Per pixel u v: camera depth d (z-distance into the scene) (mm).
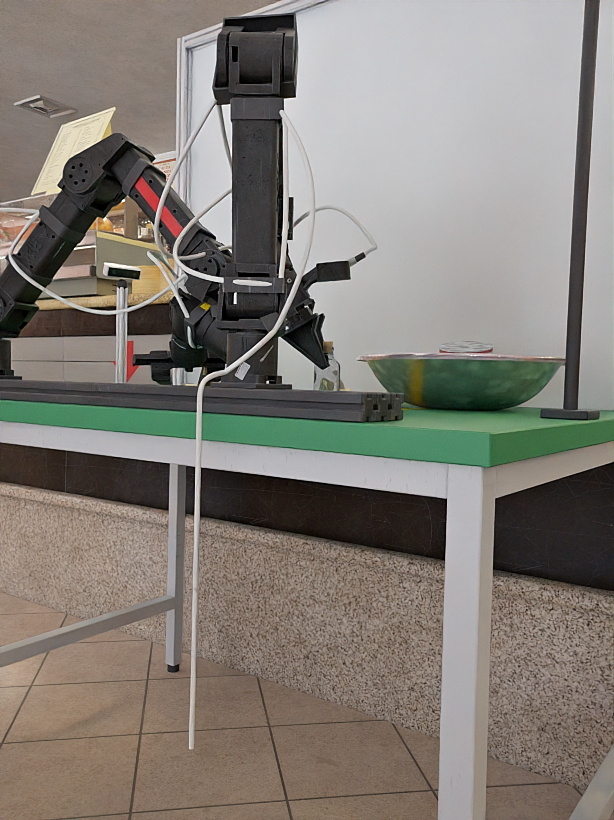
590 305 1385
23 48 3672
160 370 1109
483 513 641
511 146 1470
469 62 1520
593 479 1508
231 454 810
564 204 1411
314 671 1895
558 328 1421
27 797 1428
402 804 1431
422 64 1583
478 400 1112
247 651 2028
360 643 1810
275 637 1969
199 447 784
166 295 2170
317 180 1753
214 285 1018
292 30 843
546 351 1436
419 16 1586
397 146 1623
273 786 1480
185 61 1970
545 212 1432
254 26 876
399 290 1626
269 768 1546
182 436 841
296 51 833
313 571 1890
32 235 1114
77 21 3374
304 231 1779
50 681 1956
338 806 1418
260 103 802
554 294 1425
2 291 1138
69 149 2701
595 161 1376
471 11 1516
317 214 1755
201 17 3294
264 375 825
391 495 1787
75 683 1948
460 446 636
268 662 1985
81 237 1135
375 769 1554
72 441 979
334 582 1852
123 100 4294
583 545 1523
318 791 1467
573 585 1527
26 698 1853
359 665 1813
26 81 4076
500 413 1075
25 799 1421
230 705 1835
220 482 2120
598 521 1504
